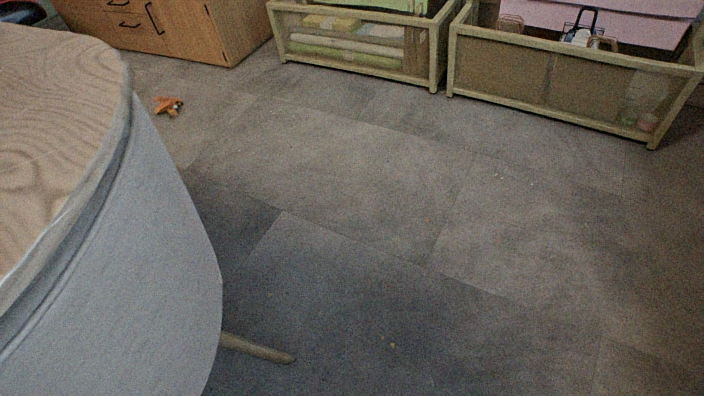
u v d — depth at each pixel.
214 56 1.807
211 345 0.493
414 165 1.249
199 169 1.378
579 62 1.096
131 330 0.321
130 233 0.320
